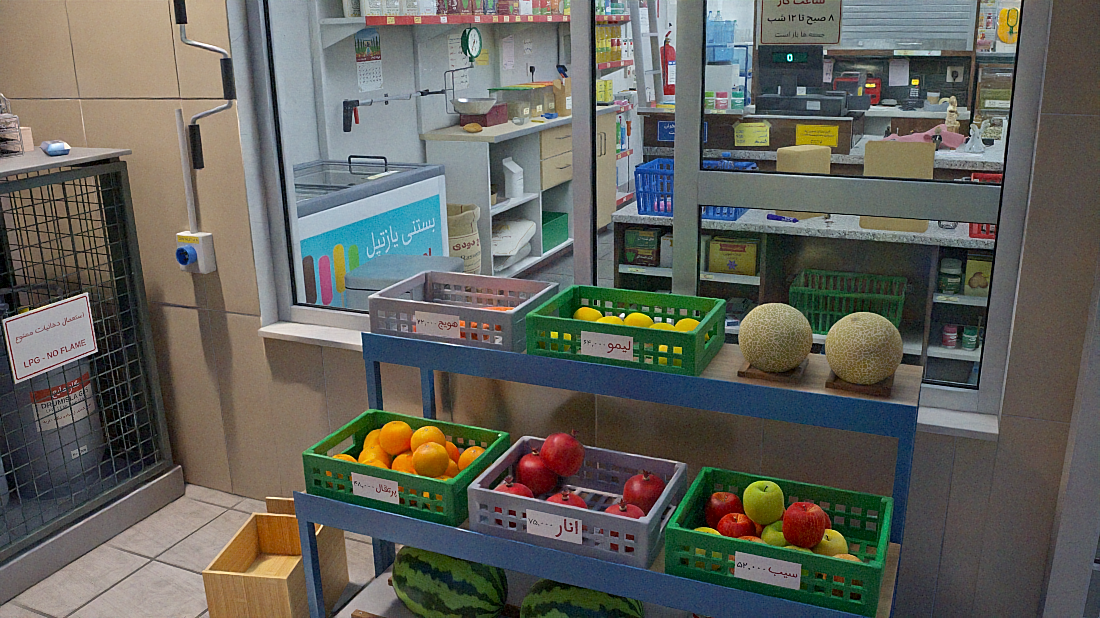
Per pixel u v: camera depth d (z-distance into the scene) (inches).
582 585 66.34
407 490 71.47
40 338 91.84
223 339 105.82
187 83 97.38
